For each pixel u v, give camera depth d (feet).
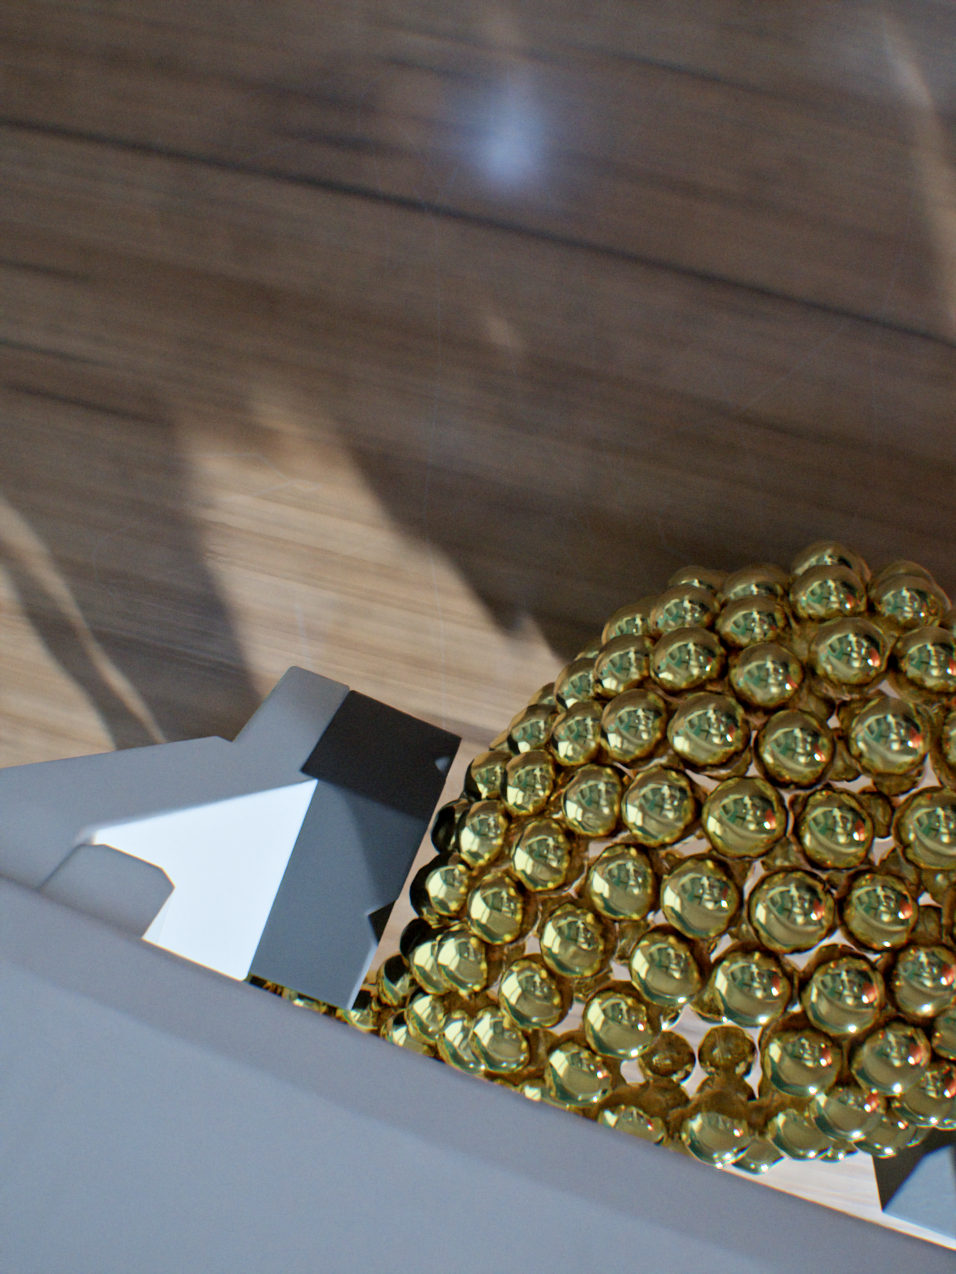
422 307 0.303
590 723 0.248
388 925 0.395
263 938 0.285
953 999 0.216
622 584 0.330
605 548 0.326
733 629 0.244
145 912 0.201
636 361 0.302
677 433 0.309
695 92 0.271
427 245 0.296
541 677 0.346
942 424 0.298
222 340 0.314
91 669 0.366
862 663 0.225
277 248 0.301
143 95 0.287
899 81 0.263
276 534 0.337
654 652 0.244
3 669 0.371
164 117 0.289
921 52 0.259
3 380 0.327
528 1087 0.257
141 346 0.317
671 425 0.308
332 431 0.321
